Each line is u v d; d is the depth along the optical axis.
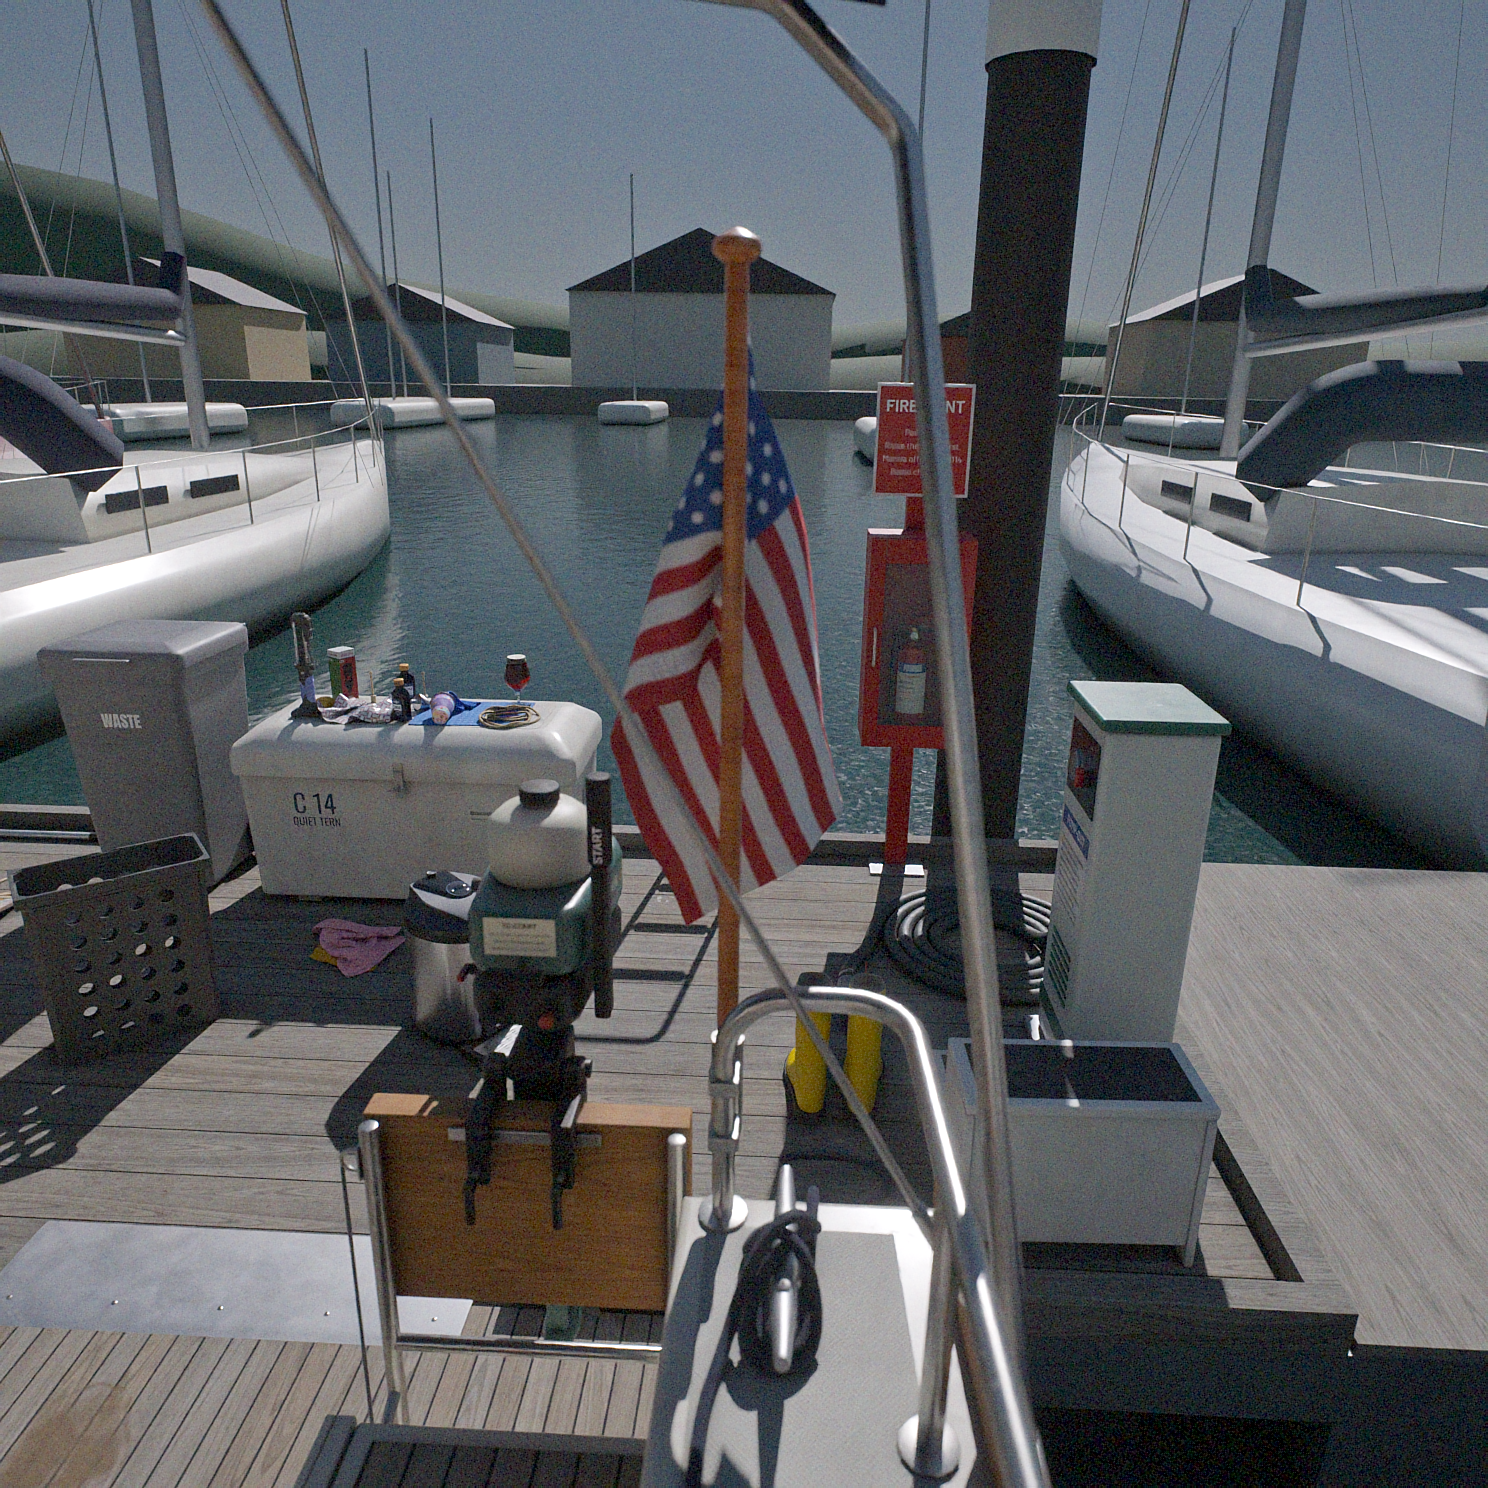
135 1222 2.269
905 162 0.862
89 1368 1.933
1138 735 2.408
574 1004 1.359
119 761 3.531
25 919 2.636
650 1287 1.452
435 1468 1.300
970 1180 2.146
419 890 2.867
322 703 3.663
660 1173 1.393
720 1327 1.056
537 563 0.607
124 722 3.476
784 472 1.099
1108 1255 2.225
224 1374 1.926
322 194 0.514
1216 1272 2.187
